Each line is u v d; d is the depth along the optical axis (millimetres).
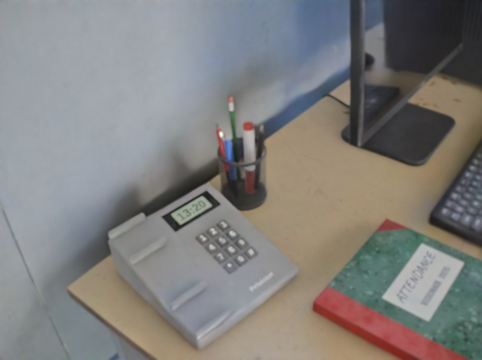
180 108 897
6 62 600
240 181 897
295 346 642
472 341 602
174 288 676
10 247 707
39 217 733
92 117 747
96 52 708
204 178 1032
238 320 673
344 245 785
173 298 666
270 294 703
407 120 1057
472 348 594
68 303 845
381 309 656
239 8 921
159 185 929
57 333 849
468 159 921
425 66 944
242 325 673
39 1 603
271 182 923
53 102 681
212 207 775
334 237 801
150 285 674
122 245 707
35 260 754
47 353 843
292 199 882
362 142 804
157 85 831
